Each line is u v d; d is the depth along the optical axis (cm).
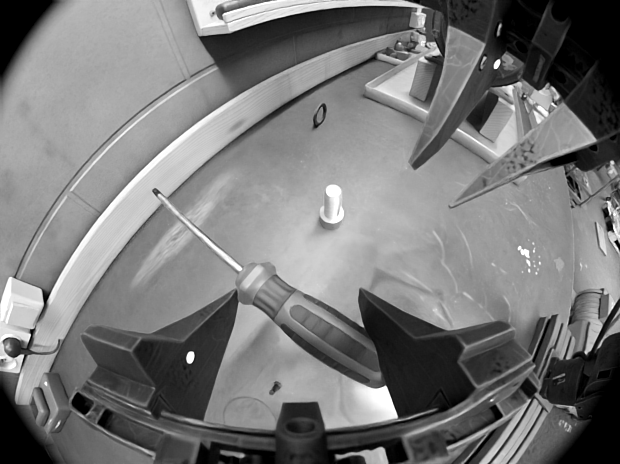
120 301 24.2
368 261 25.2
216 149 34.8
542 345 14.5
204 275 25.6
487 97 40.8
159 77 20.3
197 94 27.1
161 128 25.8
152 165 26.2
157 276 25.8
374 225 27.2
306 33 33.4
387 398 17.9
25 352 10.5
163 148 28.2
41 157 11.6
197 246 27.5
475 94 5.9
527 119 40.9
